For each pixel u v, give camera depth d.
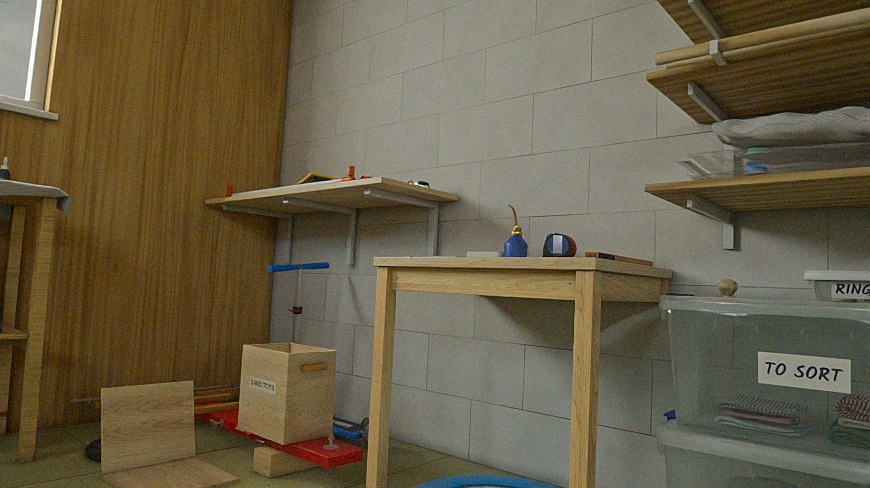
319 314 2.745
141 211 2.515
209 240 2.758
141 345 2.506
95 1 2.374
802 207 1.442
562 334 1.902
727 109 1.531
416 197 2.203
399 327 2.392
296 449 1.807
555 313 1.926
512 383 2.011
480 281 1.533
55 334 2.250
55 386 2.245
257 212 2.793
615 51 1.868
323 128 2.858
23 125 2.175
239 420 1.981
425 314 2.305
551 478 1.879
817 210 1.458
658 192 1.337
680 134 1.707
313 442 1.855
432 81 2.397
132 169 2.488
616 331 1.782
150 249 2.543
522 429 1.968
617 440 1.747
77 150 2.321
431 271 1.650
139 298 2.503
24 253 2.173
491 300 2.102
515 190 2.076
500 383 2.043
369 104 2.646
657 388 1.684
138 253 2.503
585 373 1.294
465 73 2.282
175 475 1.747
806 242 1.468
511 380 2.015
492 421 2.051
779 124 1.216
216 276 2.782
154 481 1.685
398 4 2.579
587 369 1.291
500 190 2.120
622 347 1.765
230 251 2.841
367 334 2.515
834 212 1.433
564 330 1.899
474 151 2.216
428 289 1.651
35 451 1.920
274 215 2.866
